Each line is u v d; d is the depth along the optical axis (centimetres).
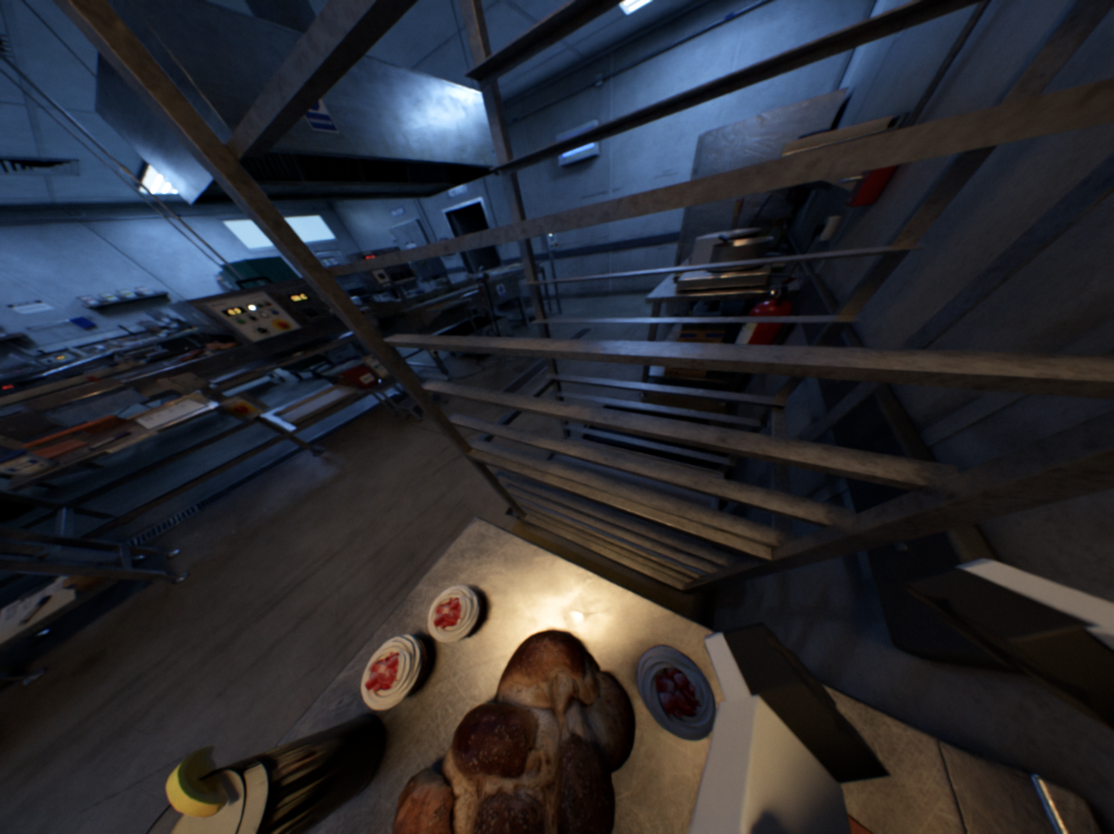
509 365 289.6
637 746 23.0
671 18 239.2
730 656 5.3
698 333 161.6
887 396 40.7
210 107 111.4
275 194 201.3
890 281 52.6
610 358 23.6
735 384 157.2
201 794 16.4
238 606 116.9
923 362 15.0
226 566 135.4
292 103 20.0
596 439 144.9
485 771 19.6
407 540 130.0
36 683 104.9
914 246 34.7
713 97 33.7
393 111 161.8
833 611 37.8
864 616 33.0
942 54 64.8
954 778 19.2
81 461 97.3
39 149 244.8
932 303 40.1
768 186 11.7
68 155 262.0
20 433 110.2
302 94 19.2
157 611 121.5
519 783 19.5
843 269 77.1
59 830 73.0
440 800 19.6
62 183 309.3
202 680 96.3
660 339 278.5
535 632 30.8
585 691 23.7
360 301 476.5
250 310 147.4
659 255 391.5
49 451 105.5
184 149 138.3
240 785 17.6
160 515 178.3
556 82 301.1
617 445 135.0
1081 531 19.1
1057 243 27.0
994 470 15.8
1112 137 25.6
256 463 211.8
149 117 131.1
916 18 25.3
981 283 23.6
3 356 360.5
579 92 299.6
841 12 207.8
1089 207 18.0
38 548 121.5
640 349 22.8
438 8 186.3
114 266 406.0
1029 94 25.8
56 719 94.1
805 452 23.8
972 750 18.9
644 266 411.9
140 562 147.1
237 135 22.5
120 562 121.6
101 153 269.3
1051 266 26.8
